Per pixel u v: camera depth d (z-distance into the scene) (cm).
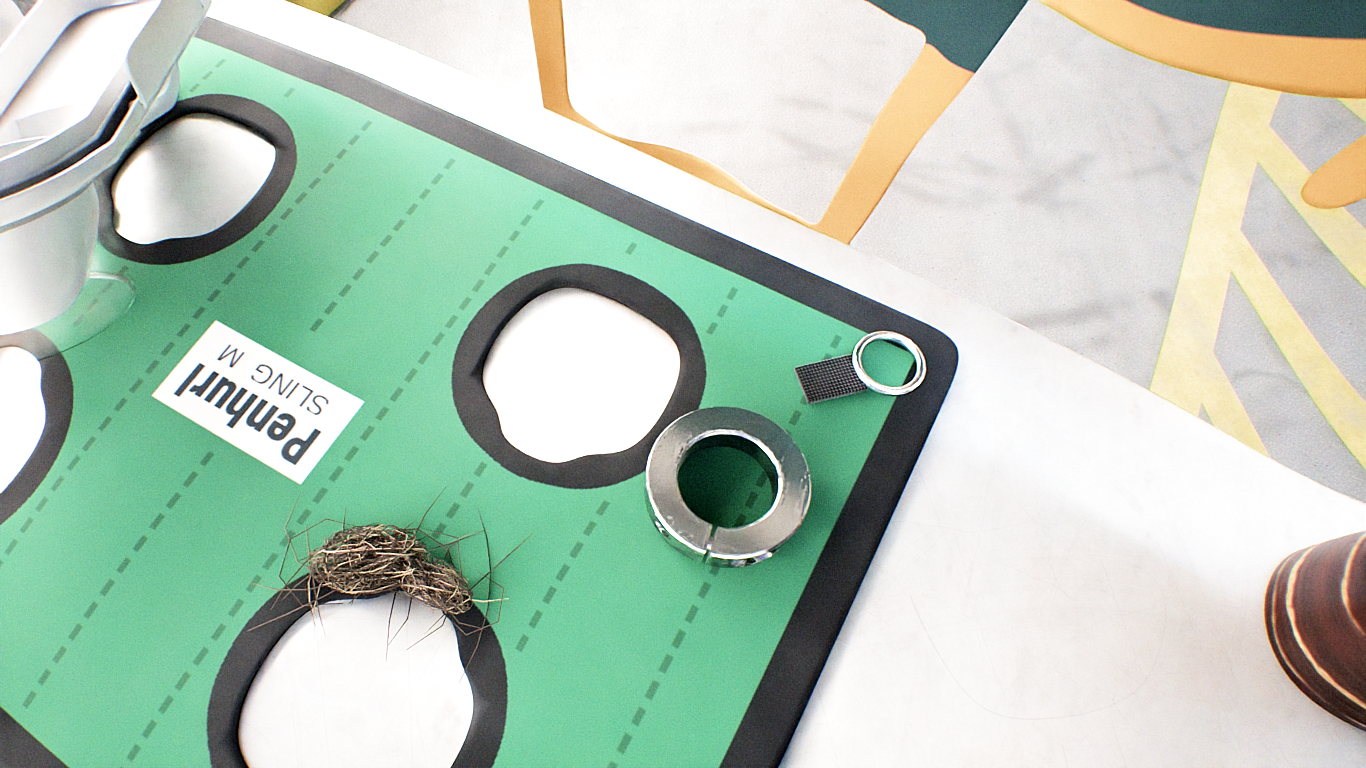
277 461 34.1
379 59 43.9
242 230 39.0
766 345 36.2
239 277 37.9
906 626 31.4
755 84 83.4
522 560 32.3
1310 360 70.2
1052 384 35.6
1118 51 86.5
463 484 33.6
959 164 79.1
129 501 33.4
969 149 79.8
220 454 34.3
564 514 33.1
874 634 31.3
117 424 34.9
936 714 30.1
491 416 34.9
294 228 39.0
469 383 35.5
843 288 37.3
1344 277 74.0
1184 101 83.5
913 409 34.9
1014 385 35.6
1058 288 73.2
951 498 33.5
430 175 40.2
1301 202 77.8
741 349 36.1
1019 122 81.4
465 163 40.5
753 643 31.0
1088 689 30.4
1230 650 30.8
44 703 30.1
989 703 30.3
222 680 30.5
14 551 32.6
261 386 35.5
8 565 32.3
